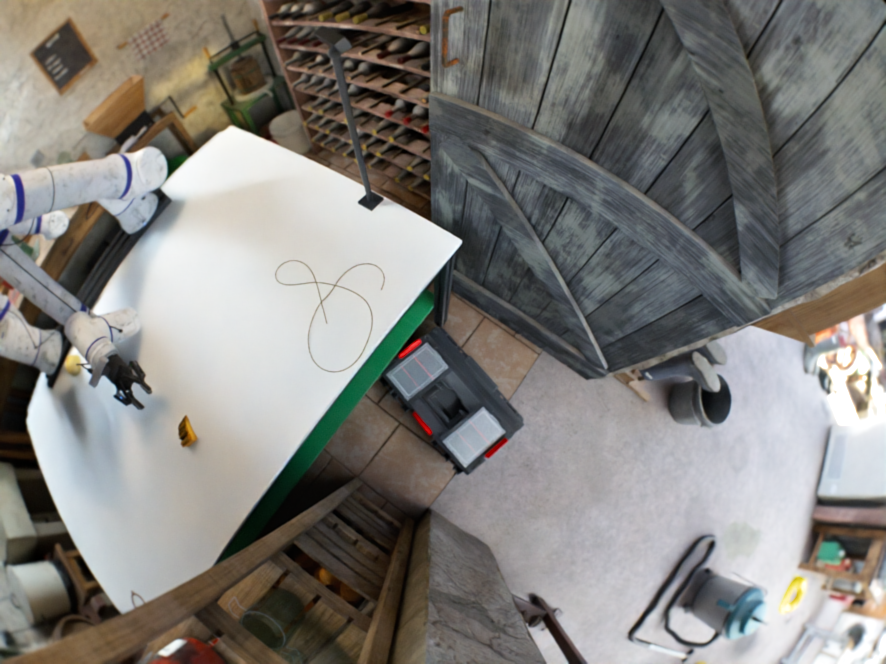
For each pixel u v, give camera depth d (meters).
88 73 0.568
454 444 1.248
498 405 1.259
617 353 1.062
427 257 0.827
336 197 0.889
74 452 0.603
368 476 1.308
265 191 0.903
